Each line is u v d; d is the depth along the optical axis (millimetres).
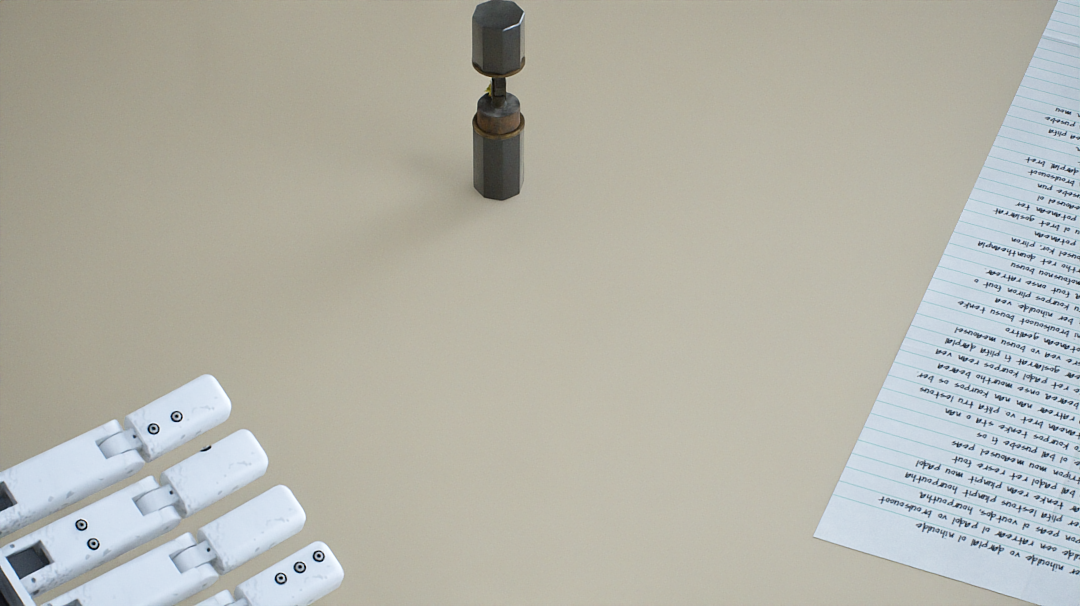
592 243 1022
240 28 1122
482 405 956
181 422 758
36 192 1041
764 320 991
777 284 1006
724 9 1136
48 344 976
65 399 955
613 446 942
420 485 926
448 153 1061
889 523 915
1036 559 903
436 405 956
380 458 936
